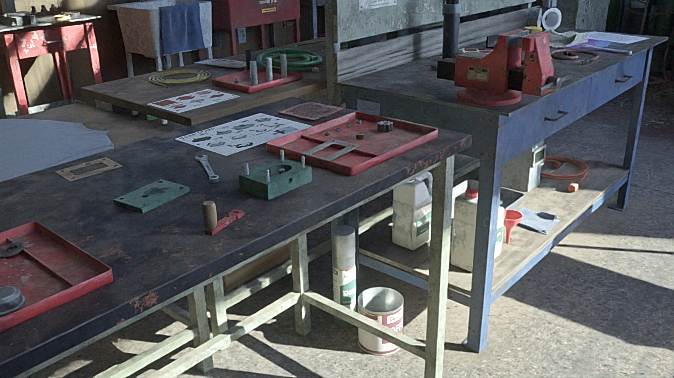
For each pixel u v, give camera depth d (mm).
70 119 1960
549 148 3971
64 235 1084
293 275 2120
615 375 1953
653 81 5609
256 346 2144
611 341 2115
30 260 998
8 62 3720
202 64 2473
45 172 1379
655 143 4016
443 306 1734
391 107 2089
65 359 2095
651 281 2464
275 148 1445
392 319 2034
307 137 1534
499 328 2205
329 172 1336
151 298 913
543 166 3074
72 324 833
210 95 1993
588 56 2402
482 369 2002
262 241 1066
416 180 2240
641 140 4078
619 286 2437
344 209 1223
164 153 1478
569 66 2237
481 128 1882
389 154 1393
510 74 1747
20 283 931
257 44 5905
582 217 2610
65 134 1794
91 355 2113
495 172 1828
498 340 2141
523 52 2501
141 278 942
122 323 940
